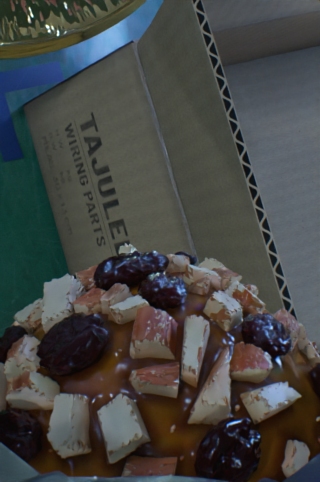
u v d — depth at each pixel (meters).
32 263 0.604
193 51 0.389
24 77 0.624
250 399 0.204
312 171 0.697
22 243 0.604
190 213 0.480
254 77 0.692
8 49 0.502
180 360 0.208
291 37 0.637
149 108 0.504
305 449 0.206
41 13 0.513
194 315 0.210
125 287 0.223
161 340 0.207
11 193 0.607
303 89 0.708
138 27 0.667
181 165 0.470
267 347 0.212
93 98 0.546
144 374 0.202
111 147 0.541
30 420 0.206
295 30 0.612
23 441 0.204
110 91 0.530
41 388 0.207
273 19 0.548
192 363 0.204
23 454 0.204
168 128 0.477
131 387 0.204
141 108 0.509
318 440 0.212
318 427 0.214
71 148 0.578
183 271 0.245
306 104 0.706
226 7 0.513
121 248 0.247
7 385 0.213
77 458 0.202
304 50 0.715
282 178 0.686
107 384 0.206
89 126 0.556
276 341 0.213
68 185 0.590
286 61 0.707
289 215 0.682
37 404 0.209
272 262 0.364
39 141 0.609
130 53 0.508
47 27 0.513
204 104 0.395
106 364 0.209
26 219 0.608
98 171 0.558
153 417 0.201
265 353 0.210
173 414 0.202
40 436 0.206
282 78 0.702
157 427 0.201
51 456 0.205
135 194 0.530
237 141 0.367
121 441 0.197
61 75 0.635
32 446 0.204
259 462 0.202
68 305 0.222
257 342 0.212
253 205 0.366
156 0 0.676
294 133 0.697
